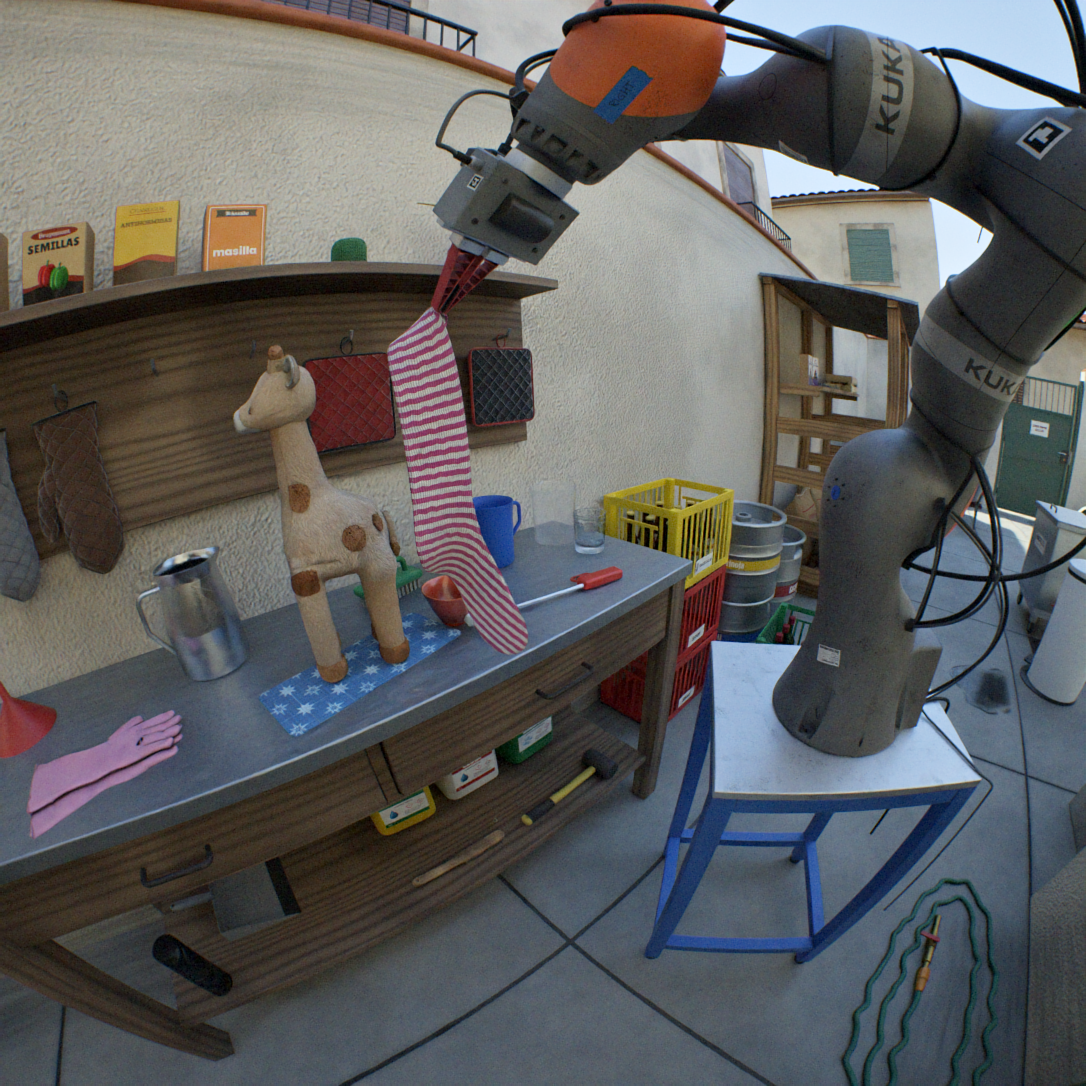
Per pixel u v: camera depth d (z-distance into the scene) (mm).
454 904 929
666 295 1519
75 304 336
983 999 327
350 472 918
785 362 2529
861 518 424
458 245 322
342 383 798
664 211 1406
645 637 987
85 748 374
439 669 661
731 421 2085
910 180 190
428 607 858
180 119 392
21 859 182
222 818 404
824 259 6995
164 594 539
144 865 315
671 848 966
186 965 371
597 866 1052
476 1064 484
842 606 484
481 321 1017
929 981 436
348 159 672
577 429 1362
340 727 525
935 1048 290
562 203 318
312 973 539
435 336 393
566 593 897
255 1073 353
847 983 528
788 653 743
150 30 251
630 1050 508
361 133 661
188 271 549
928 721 492
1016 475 3800
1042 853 565
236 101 447
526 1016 611
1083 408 2690
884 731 467
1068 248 121
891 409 1766
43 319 310
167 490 629
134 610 625
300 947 586
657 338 1535
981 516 3910
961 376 276
